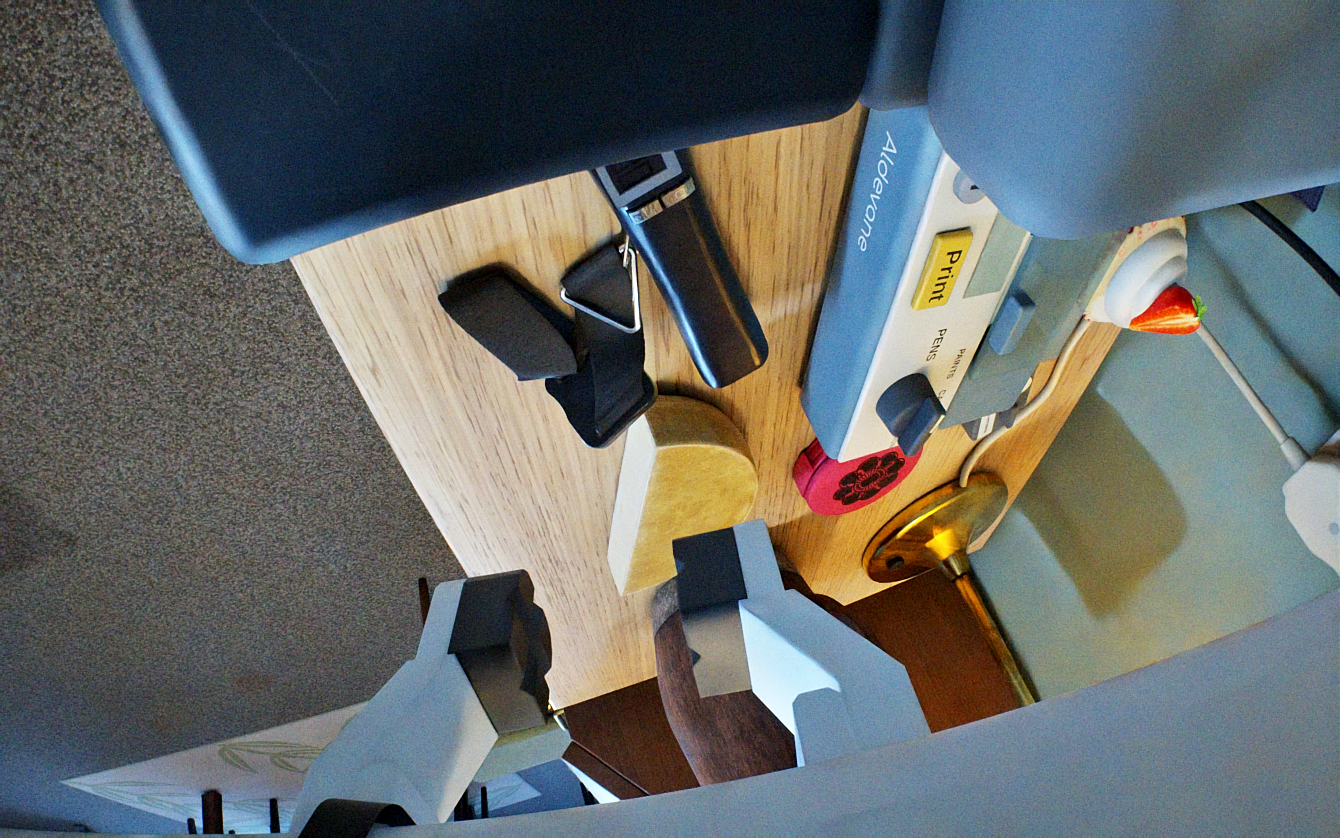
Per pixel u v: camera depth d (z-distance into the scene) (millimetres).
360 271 209
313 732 2287
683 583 94
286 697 2018
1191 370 394
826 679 76
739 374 269
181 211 824
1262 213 272
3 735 1625
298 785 2686
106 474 1099
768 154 231
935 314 254
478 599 98
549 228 224
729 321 245
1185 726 51
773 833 53
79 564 1237
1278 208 301
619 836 56
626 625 499
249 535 1382
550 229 225
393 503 1480
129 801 2300
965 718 642
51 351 875
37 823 2228
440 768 88
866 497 418
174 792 2356
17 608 1253
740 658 95
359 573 1636
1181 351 399
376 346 234
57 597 1282
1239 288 341
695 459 305
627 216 198
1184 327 278
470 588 101
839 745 67
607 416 253
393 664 2076
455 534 339
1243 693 51
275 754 2343
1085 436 515
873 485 409
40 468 1019
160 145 745
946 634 692
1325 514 269
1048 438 518
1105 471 500
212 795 2421
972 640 687
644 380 253
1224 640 58
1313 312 296
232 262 916
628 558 358
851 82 51
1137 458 462
